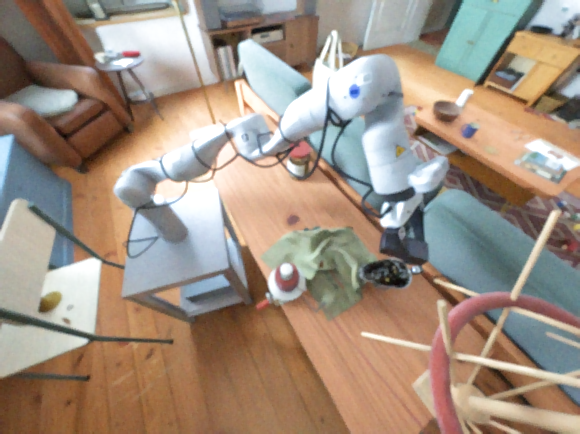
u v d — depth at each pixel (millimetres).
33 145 1691
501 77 2838
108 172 1964
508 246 438
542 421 250
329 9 3102
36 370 1122
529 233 1639
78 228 1619
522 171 1419
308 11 2672
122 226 1634
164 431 997
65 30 1890
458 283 588
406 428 431
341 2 3120
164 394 1073
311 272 598
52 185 1641
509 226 455
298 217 725
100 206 1740
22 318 562
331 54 2289
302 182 819
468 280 545
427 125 1747
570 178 1386
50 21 1828
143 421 1016
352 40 3639
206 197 1008
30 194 1394
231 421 1019
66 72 1840
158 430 999
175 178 596
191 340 1208
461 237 489
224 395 1074
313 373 1130
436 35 4294
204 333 1229
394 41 3899
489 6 2660
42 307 863
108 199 1783
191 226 915
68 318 852
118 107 2096
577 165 1460
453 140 1629
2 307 535
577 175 1403
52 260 1312
